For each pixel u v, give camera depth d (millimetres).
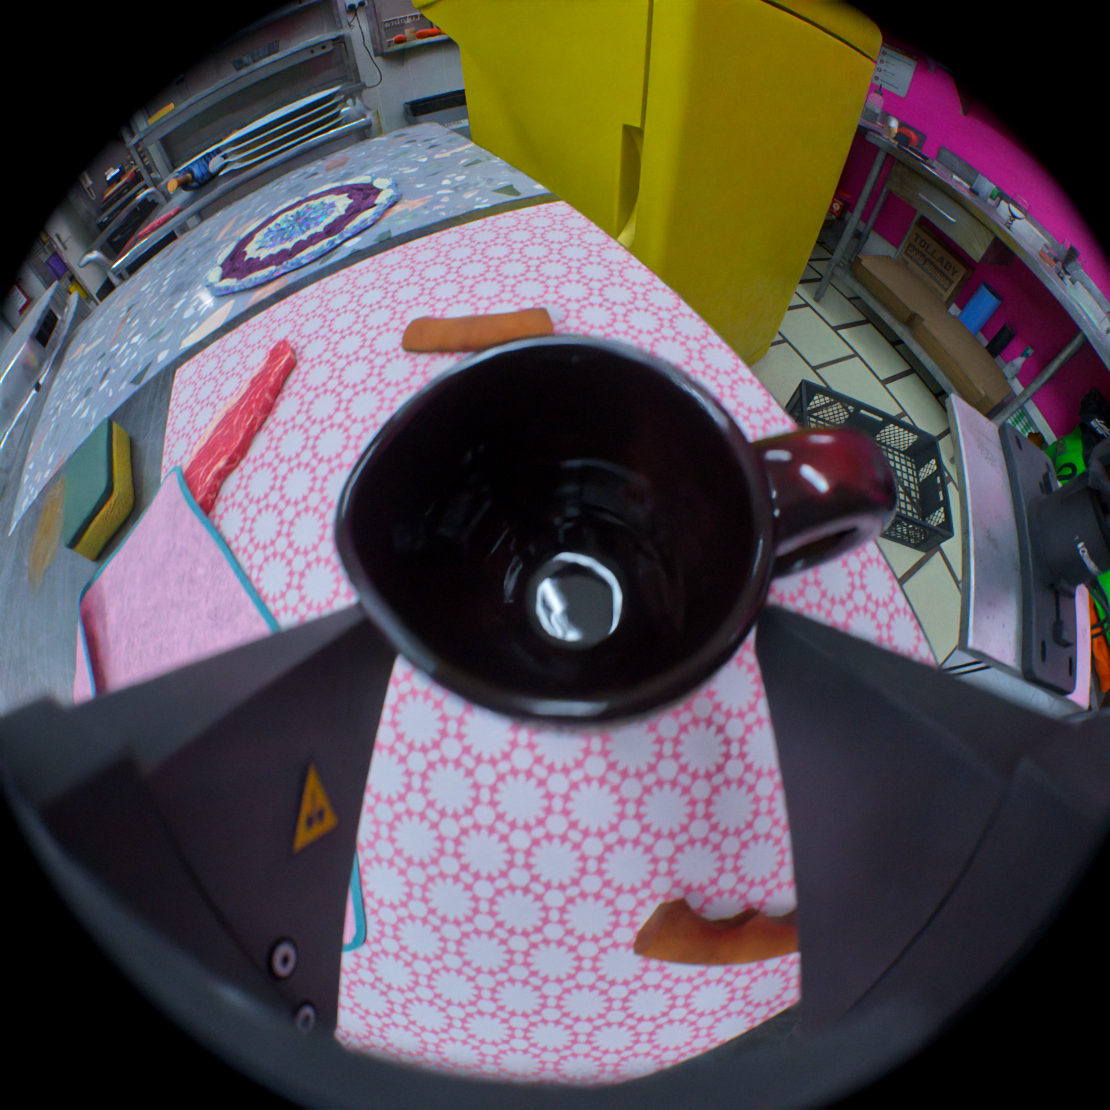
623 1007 109
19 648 149
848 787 51
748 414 206
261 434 205
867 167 1216
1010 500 181
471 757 151
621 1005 110
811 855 55
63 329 397
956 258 1043
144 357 250
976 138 559
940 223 775
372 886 130
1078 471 713
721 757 150
